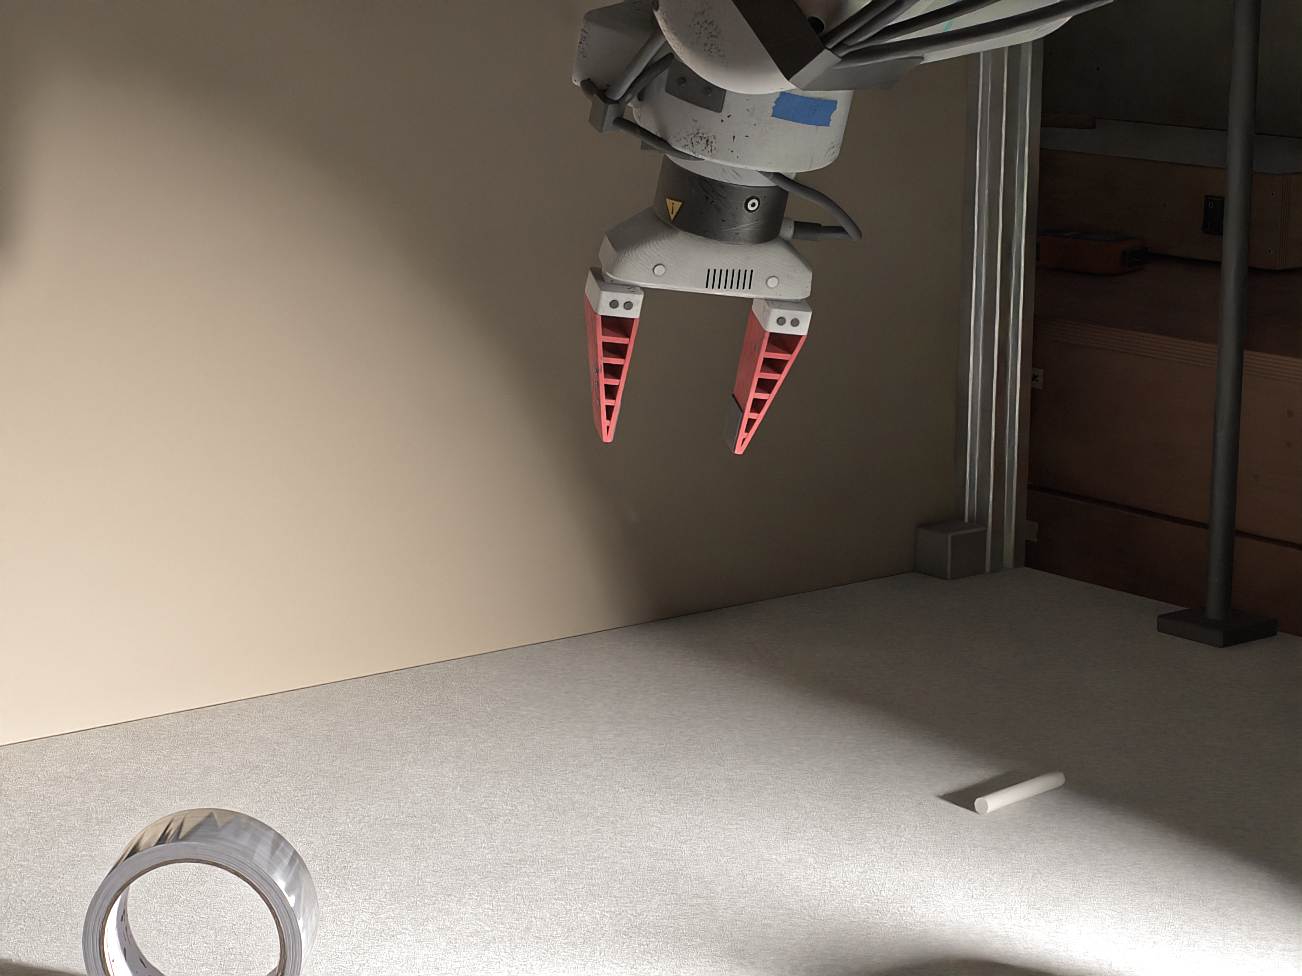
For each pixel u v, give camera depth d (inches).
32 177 74.26
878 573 94.08
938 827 70.99
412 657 83.62
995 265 93.02
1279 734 78.55
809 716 79.61
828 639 87.07
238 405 78.90
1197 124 127.79
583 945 63.32
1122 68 130.44
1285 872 68.24
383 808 71.85
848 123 90.37
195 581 78.95
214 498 78.90
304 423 80.24
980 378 94.55
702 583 89.70
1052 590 92.91
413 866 67.93
